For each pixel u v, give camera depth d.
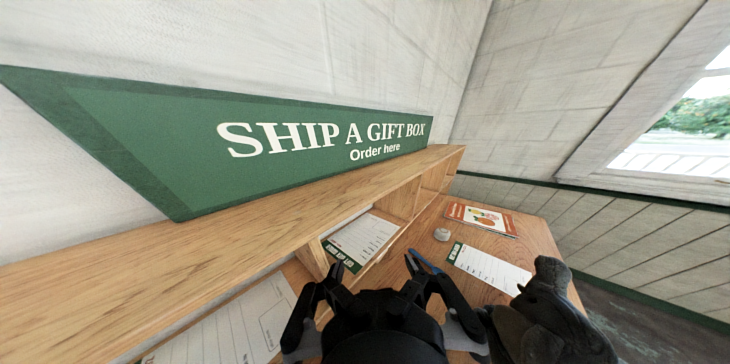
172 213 0.161
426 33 0.420
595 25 0.580
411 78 0.449
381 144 0.411
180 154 0.149
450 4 0.455
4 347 0.072
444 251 0.539
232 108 0.164
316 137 0.254
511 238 0.586
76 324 0.080
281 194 0.236
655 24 0.515
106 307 0.087
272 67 0.199
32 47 0.101
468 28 0.620
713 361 0.639
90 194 0.137
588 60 0.622
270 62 0.195
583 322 0.211
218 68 0.165
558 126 0.753
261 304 0.256
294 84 0.225
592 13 0.573
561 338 0.206
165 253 0.126
